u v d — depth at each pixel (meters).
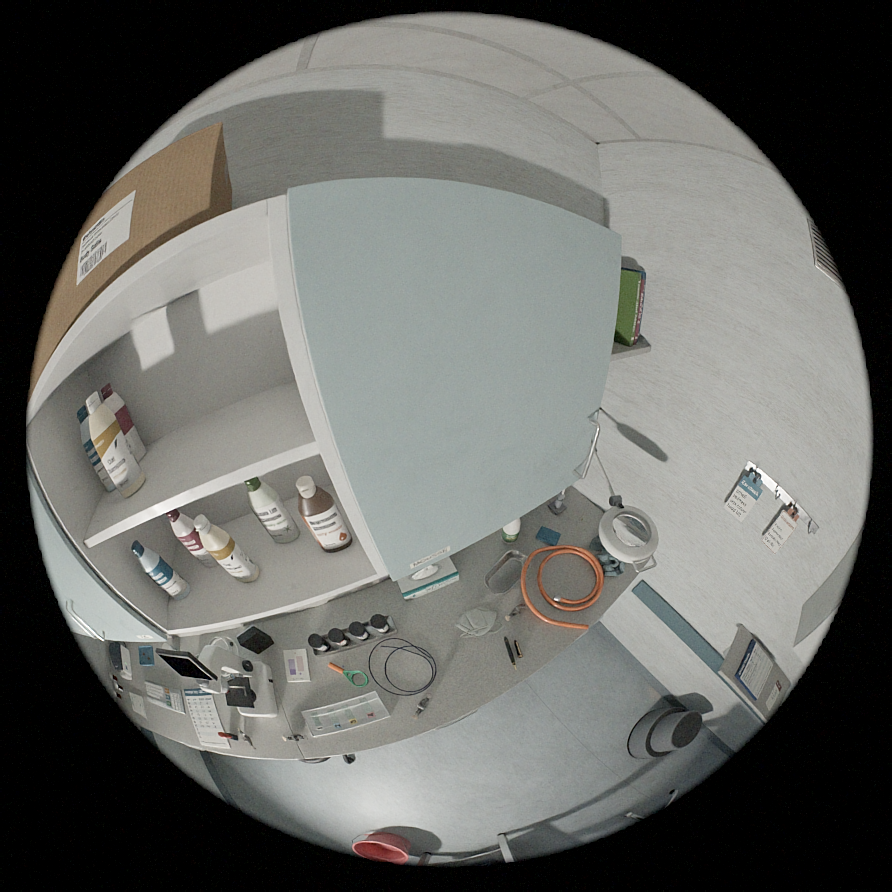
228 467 0.249
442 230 0.201
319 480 0.607
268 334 0.399
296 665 0.599
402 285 0.215
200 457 0.268
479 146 0.363
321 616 0.789
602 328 0.387
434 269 0.220
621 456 0.977
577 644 1.276
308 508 0.393
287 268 0.171
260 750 0.243
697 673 0.542
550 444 0.463
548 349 0.345
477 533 0.486
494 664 0.653
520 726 0.871
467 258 0.228
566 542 1.030
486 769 0.631
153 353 0.263
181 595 0.298
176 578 0.296
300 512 0.395
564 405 0.428
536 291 0.287
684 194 0.313
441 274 0.226
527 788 0.452
